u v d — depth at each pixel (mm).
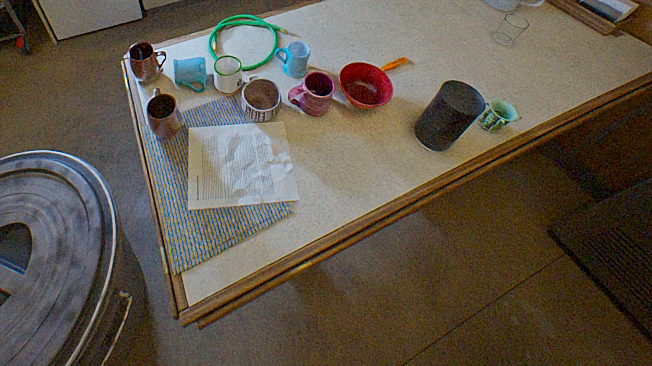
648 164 1365
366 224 818
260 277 743
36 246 793
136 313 1126
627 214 1164
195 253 770
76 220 832
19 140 1738
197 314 699
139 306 1161
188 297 718
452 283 1327
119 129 1786
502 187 1584
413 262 1372
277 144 964
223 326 1231
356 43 1247
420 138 957
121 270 917
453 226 1466
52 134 1762
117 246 810
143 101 1065
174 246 780
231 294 722
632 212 1150
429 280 1332
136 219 1478
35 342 681
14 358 666
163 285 1314
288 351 1188
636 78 1145
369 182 889
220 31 1289
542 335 1234
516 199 1548
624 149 1418
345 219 826
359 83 1083
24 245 821
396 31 1293
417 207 854
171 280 753
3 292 752
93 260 760
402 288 1313
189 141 965
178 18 2403
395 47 1234
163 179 889
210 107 1047
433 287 1317
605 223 1229
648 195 1101
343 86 1044
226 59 1085
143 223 1467
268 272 749
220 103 1057
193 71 1072
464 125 847
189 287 730
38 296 729
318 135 985
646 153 1361
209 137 975
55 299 725
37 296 729
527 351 1204
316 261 770
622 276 1229
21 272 767
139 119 1020
